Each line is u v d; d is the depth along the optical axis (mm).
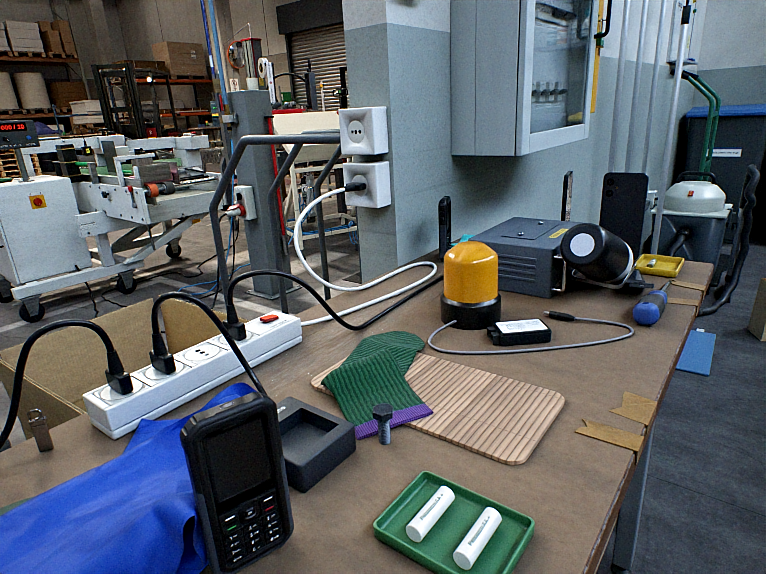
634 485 1055
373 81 919
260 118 2774
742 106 3379
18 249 2830
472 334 696
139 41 16733
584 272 749
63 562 327
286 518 363
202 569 353
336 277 3356
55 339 1221
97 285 3498
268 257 2983
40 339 1194
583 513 385
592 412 508
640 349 627
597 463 437
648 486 1407
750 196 2351
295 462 416
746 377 1907
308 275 3433
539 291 809
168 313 1411
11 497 439
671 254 2545
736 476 1424
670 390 1853
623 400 523
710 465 1471
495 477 428
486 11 969
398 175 967
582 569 339
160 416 545
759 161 3307
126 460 434
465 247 700
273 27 12879
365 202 960
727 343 2170
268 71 4347
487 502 389
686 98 3613
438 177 1085
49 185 2889
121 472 424
